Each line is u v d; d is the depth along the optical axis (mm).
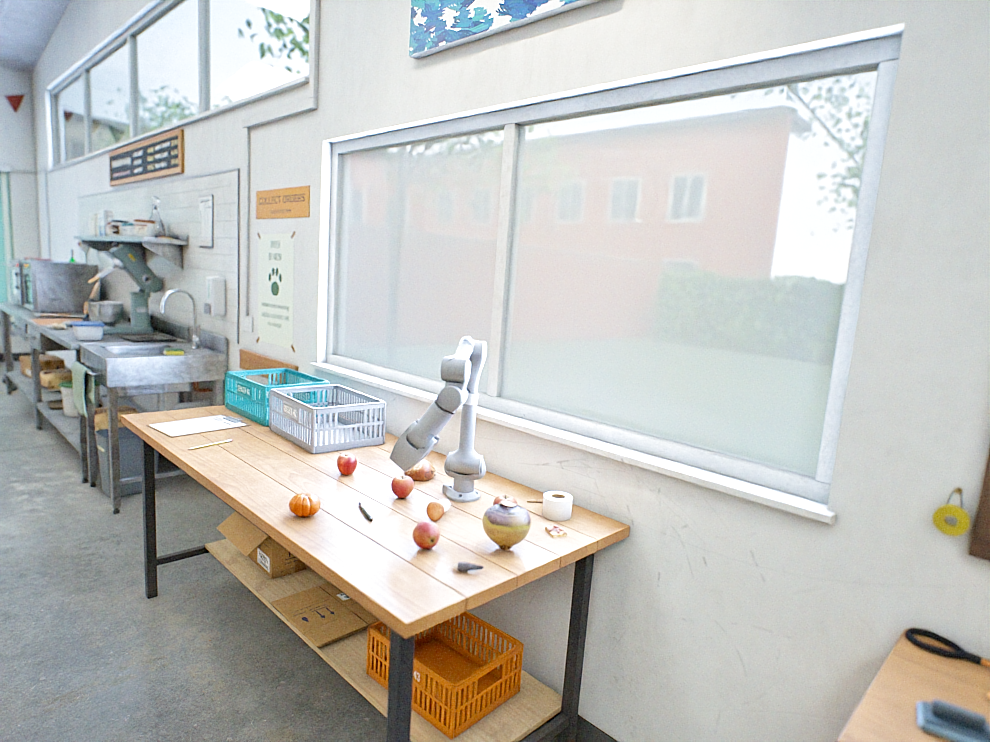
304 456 2180
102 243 5262
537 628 2076
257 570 2566
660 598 1731
